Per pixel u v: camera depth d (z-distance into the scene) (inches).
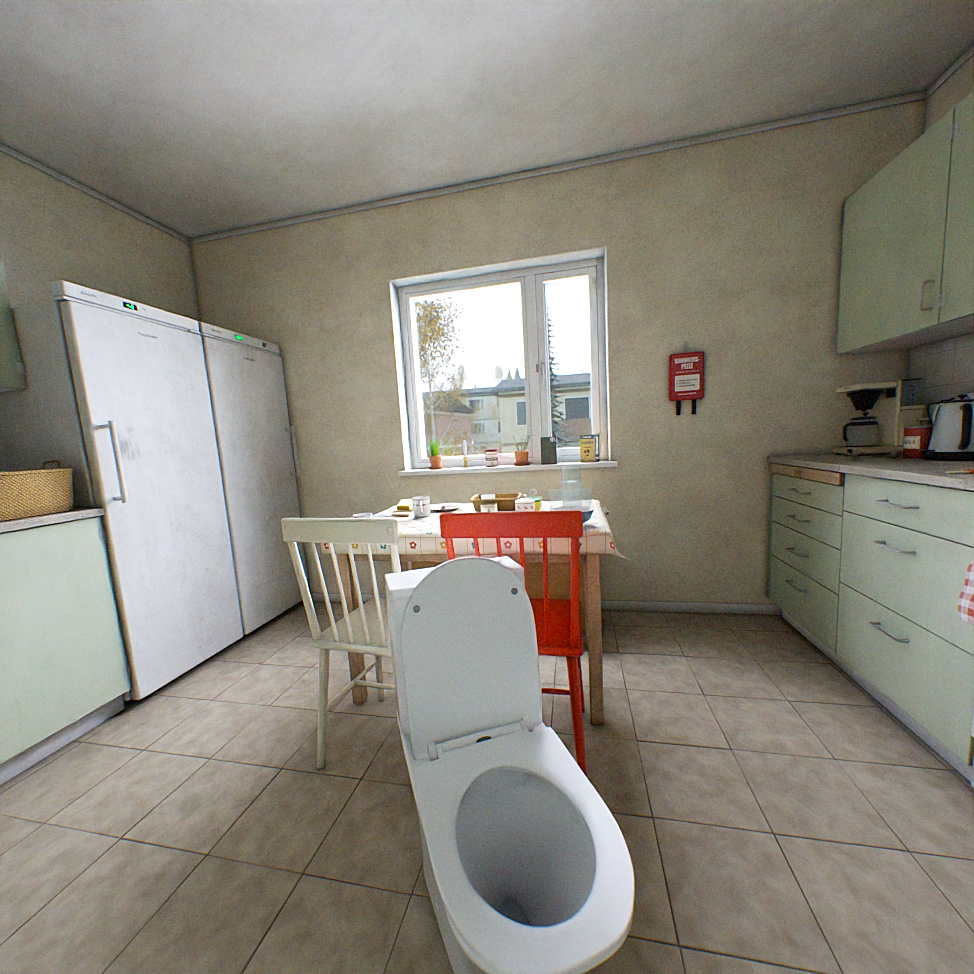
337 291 103.47
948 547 46.59
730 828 43.88
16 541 56.53
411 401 108.18
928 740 53.17
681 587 95.52
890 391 73.95
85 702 63.78
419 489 105.99
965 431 57.44
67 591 61.98
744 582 92.49
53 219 81.17
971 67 66.51
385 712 66.42
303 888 40.48
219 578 87.39
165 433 76.84
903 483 52.68
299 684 75.84
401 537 61.08
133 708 71.54
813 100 75.22
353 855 43.46
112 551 67.60
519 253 93.16
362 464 108.43
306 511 113.94
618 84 69.18
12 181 75.33
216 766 57.06
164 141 75.60
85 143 74.94
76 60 59.44
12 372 64.69
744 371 86.88
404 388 107.02
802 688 66.05
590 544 55.13
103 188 87.54
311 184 90.38
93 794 53.52
